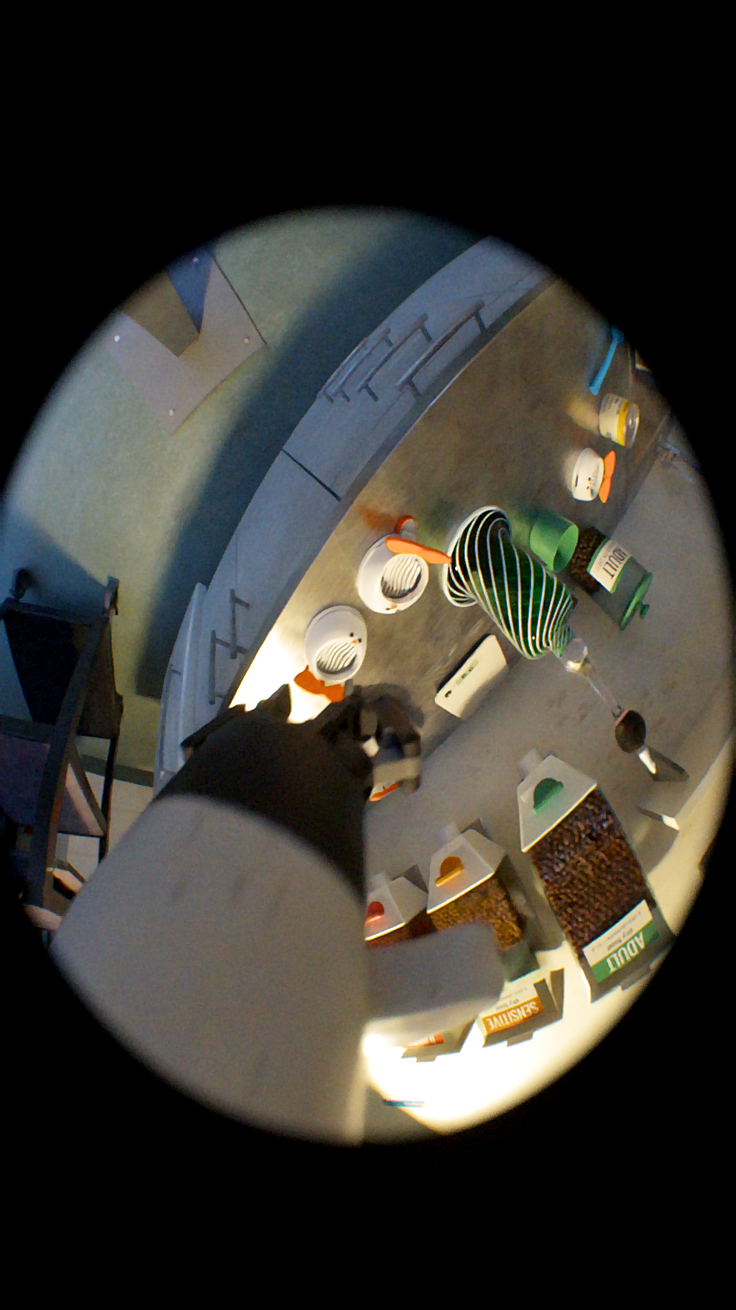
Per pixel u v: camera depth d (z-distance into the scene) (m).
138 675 1.119
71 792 0.537
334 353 0.675
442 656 0.463
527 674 0.616
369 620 0.340
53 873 0.277
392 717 0.142
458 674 0.492
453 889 0.440
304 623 0.302
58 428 0.356
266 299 0.467
